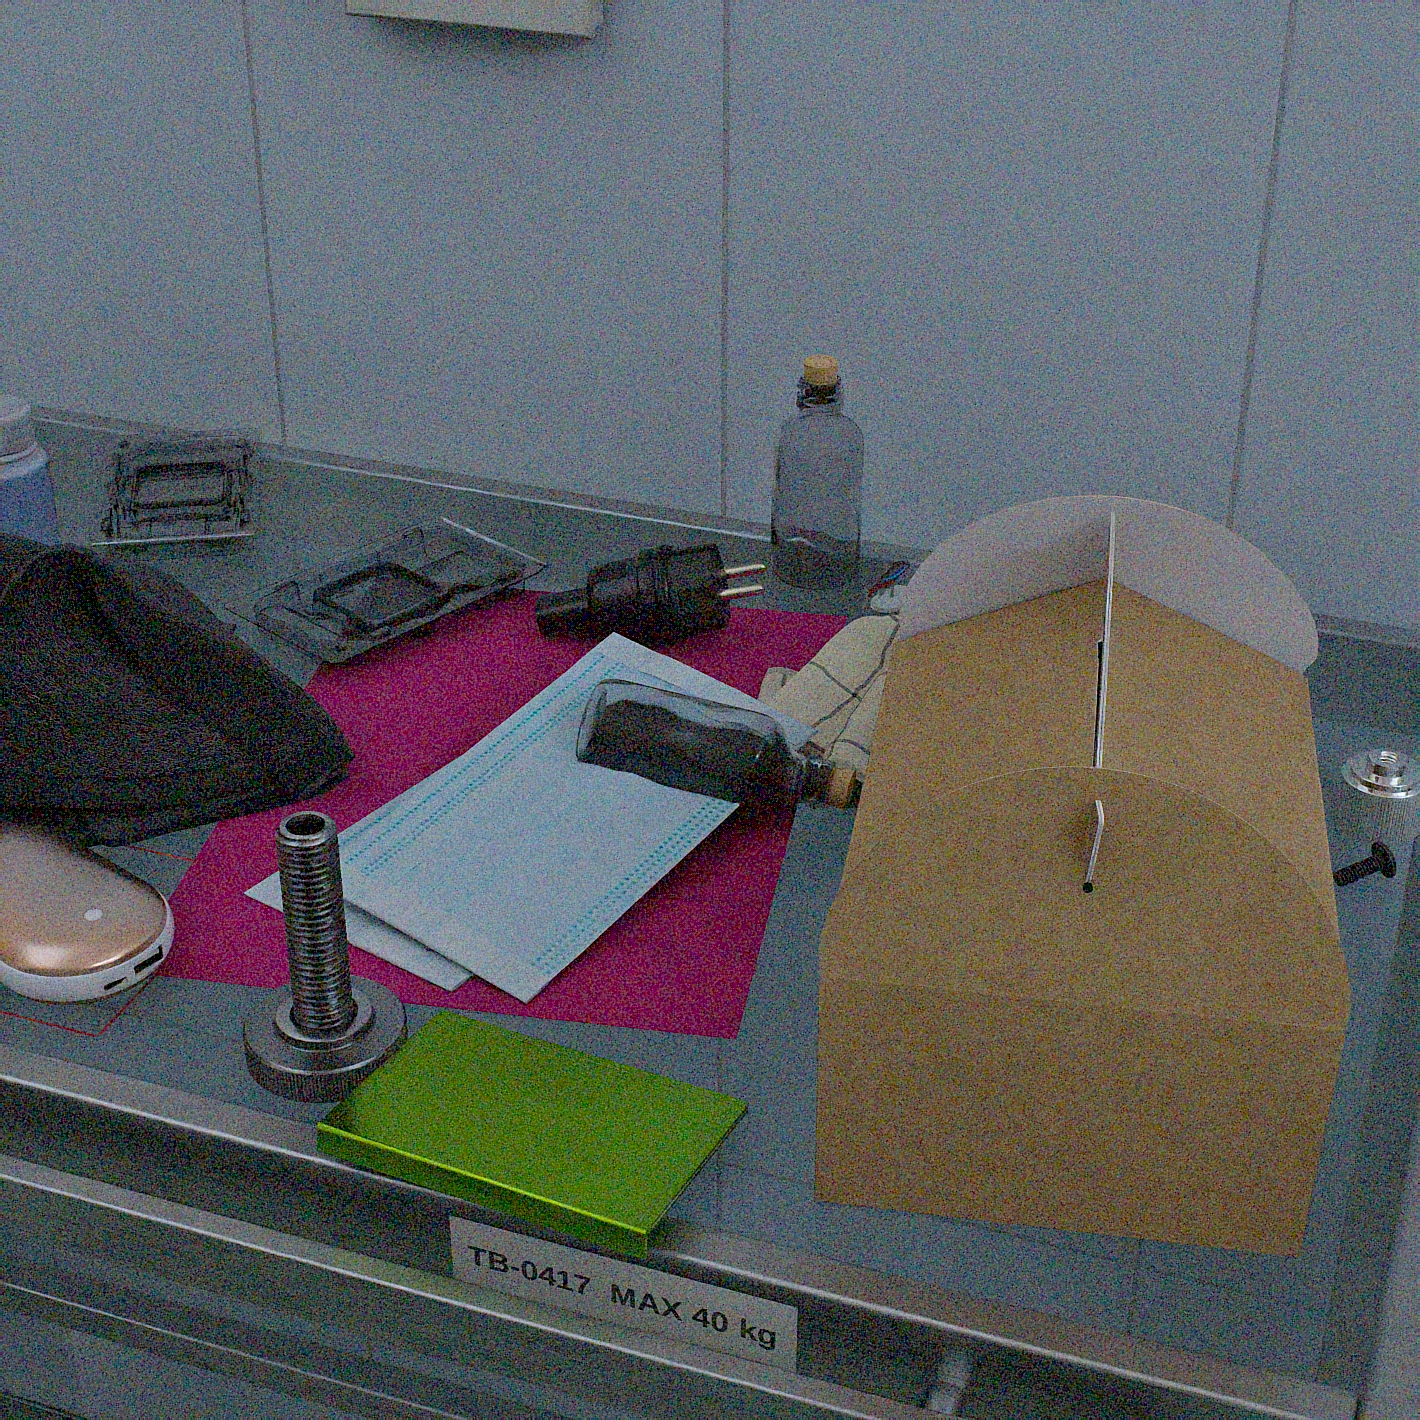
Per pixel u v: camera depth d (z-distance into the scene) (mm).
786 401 1156
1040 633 787
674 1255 689
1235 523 1104
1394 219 1013
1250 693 782
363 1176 720
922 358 1120
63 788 863
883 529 1171
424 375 1222
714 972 804
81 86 1213
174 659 900
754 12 1069
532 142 1138
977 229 1080
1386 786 864
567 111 1124
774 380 1153
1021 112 1048
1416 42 975
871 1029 671
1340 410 1061
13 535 934
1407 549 1080
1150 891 641
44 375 1310
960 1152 687
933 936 656
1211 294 1056
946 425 1132
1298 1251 685
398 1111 721
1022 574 807
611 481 1213
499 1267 717
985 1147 685
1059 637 778
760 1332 690
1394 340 1037
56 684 888
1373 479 1070
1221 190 1033
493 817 853
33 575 896
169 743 891
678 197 1125
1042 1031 661
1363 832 874
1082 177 1052
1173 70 1016
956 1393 671
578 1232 684
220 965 807
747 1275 682
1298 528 1094
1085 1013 656
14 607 891
